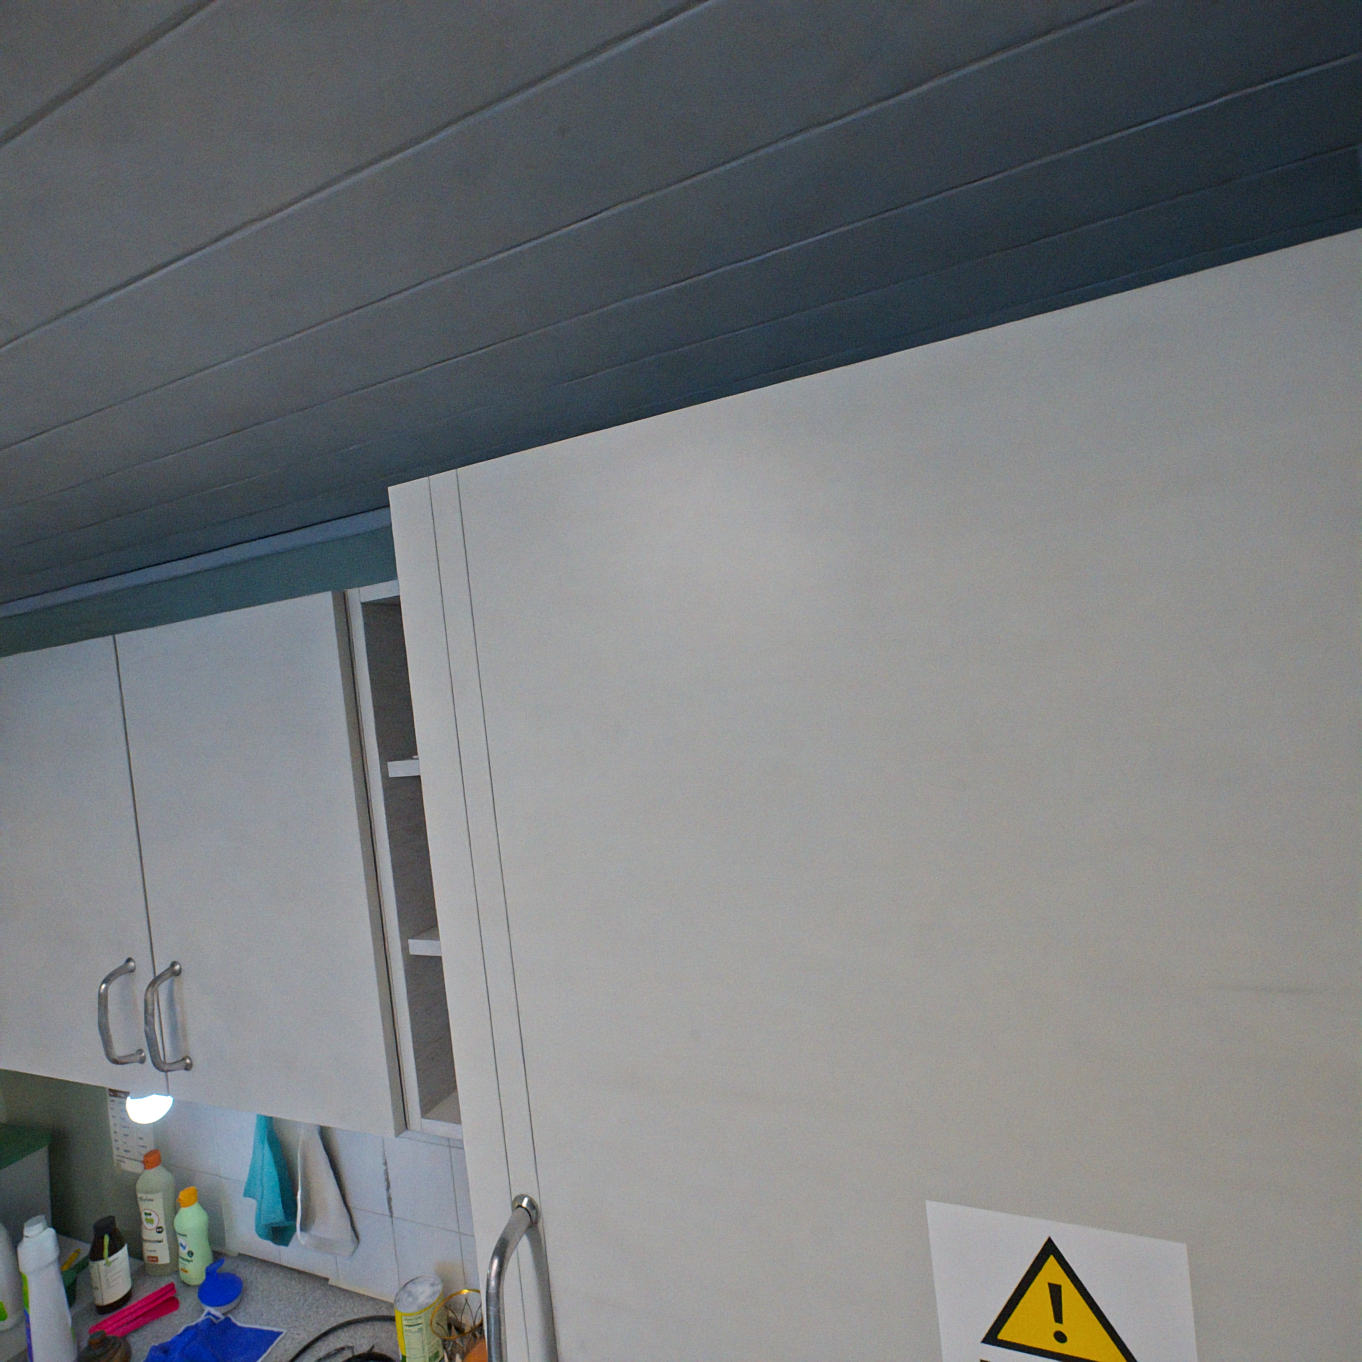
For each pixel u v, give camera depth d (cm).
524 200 52.3
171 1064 96.7
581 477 43.0
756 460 38.9
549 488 43.8
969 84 46.1
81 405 76.3
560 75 42.3
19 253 52.4
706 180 52.2
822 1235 39.8
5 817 112.4
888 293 71.1
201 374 72.5
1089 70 46.1
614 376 83.3
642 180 51.5
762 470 38.8
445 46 39.6
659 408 94.3
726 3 38.8
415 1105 86.4
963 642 35.5
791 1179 40.3
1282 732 30.9
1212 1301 33.0
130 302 59.5
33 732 108.4
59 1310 125.9
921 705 36.4
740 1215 41.6
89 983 106.4
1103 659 33.3
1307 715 30.5
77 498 104.4
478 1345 101.3
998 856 35.4
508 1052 47.3
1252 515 30.9
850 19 40.6
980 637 35.2
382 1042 85.2
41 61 37.8
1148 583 32.4
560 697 44.3
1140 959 33.3
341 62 39.9
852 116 47.8
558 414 92.7
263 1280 141.8
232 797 92.7
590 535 42.9
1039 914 34.8
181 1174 155.3
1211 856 32.1
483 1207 48.8
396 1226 132.5
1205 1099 32.7
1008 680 34.8
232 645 91.2
